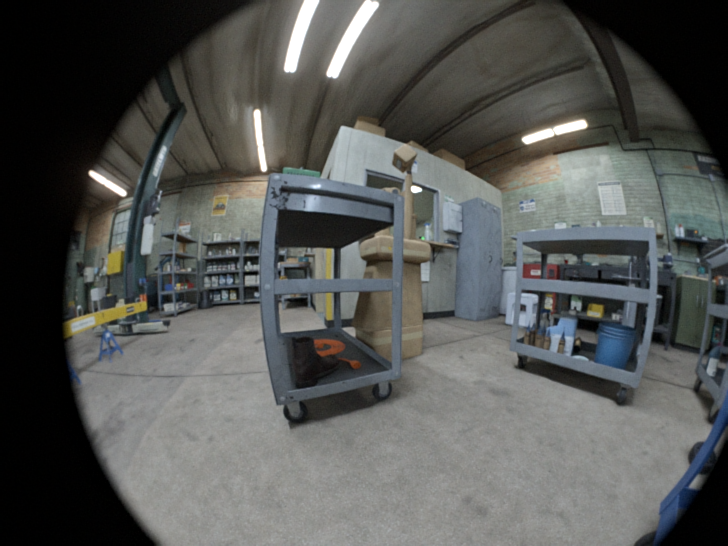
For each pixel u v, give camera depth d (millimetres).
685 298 734
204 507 145
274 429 557
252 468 357
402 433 637
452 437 611
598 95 837
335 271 1438
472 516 296
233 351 1197
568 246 903
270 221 467
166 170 1699
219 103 1014
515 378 1027
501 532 231
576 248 904
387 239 1168
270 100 1642
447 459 508
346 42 720
